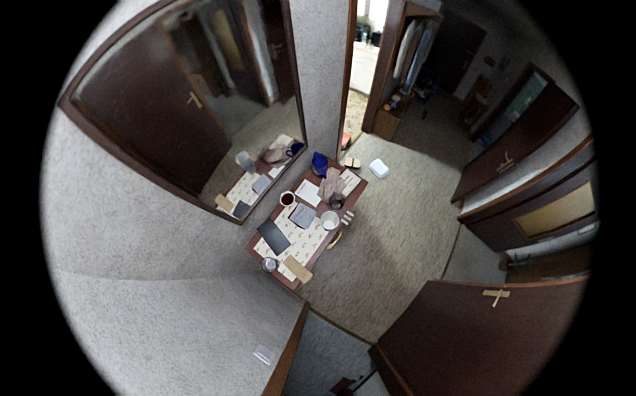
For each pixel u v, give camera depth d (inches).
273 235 33.90
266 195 32.03
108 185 5.50
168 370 4.71
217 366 9.92
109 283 5.65
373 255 62.90
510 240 42.46
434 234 64.52
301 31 13.37
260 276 50.65
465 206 63.71
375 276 59.78
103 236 5.53
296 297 55.02
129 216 8.46
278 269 32.35
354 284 59.04
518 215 32.67
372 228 66.93
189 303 16.35
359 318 53.74
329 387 40.65
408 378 21.65
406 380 21.91
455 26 49.43
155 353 5.18
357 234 66.26
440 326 30.43
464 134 88.30
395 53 41.03
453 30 53.98
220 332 16.05
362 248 64.12
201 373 7.42
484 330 16.19
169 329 9.46
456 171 76.45
